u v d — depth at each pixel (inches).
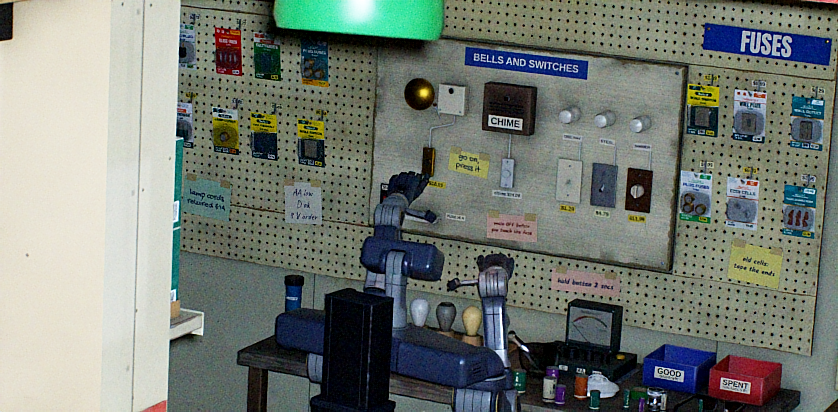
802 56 226.84
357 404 200.37
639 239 236.92
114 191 101.12
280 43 252.54
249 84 255.10
